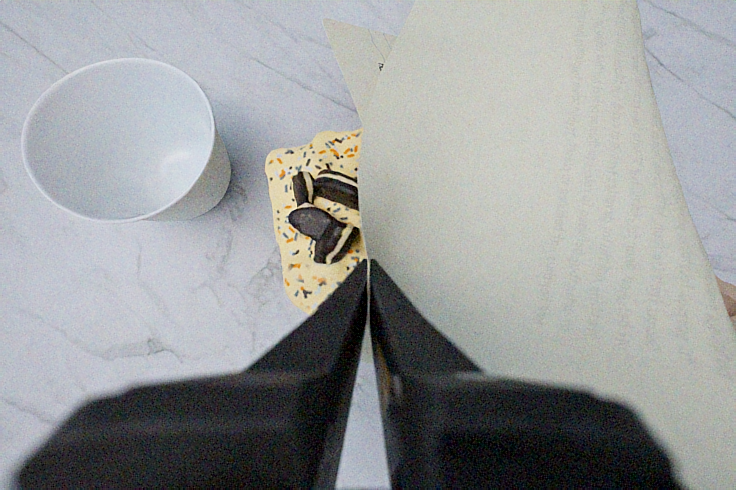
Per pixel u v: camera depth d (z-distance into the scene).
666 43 0.205
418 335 0.083
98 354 0.187
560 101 0.157
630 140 0.150
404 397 0.070
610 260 0.134
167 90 0.170
